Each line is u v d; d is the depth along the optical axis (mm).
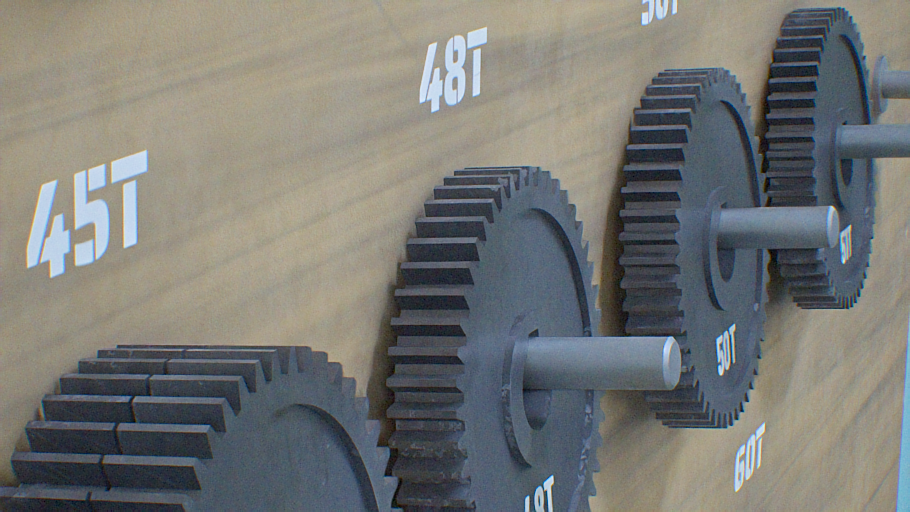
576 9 626
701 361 686
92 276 401
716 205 695
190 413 376
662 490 748
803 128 811
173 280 428
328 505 414
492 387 533
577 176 639
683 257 663
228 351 393
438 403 513
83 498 367
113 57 400
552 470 569
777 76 821
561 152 625
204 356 395
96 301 403
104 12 396
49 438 380
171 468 366
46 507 371
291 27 465
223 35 438
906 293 1123
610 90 660
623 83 670
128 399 380
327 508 413
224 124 442
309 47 473
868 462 1073
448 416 508
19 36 372
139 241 415
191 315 436
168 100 420
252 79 451
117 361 394
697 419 687
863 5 971
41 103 380
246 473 385
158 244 422
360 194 504
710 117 697
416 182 533
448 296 514
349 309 504
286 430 399
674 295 662
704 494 798
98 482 373
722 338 707
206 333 443
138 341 418
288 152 469
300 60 470
